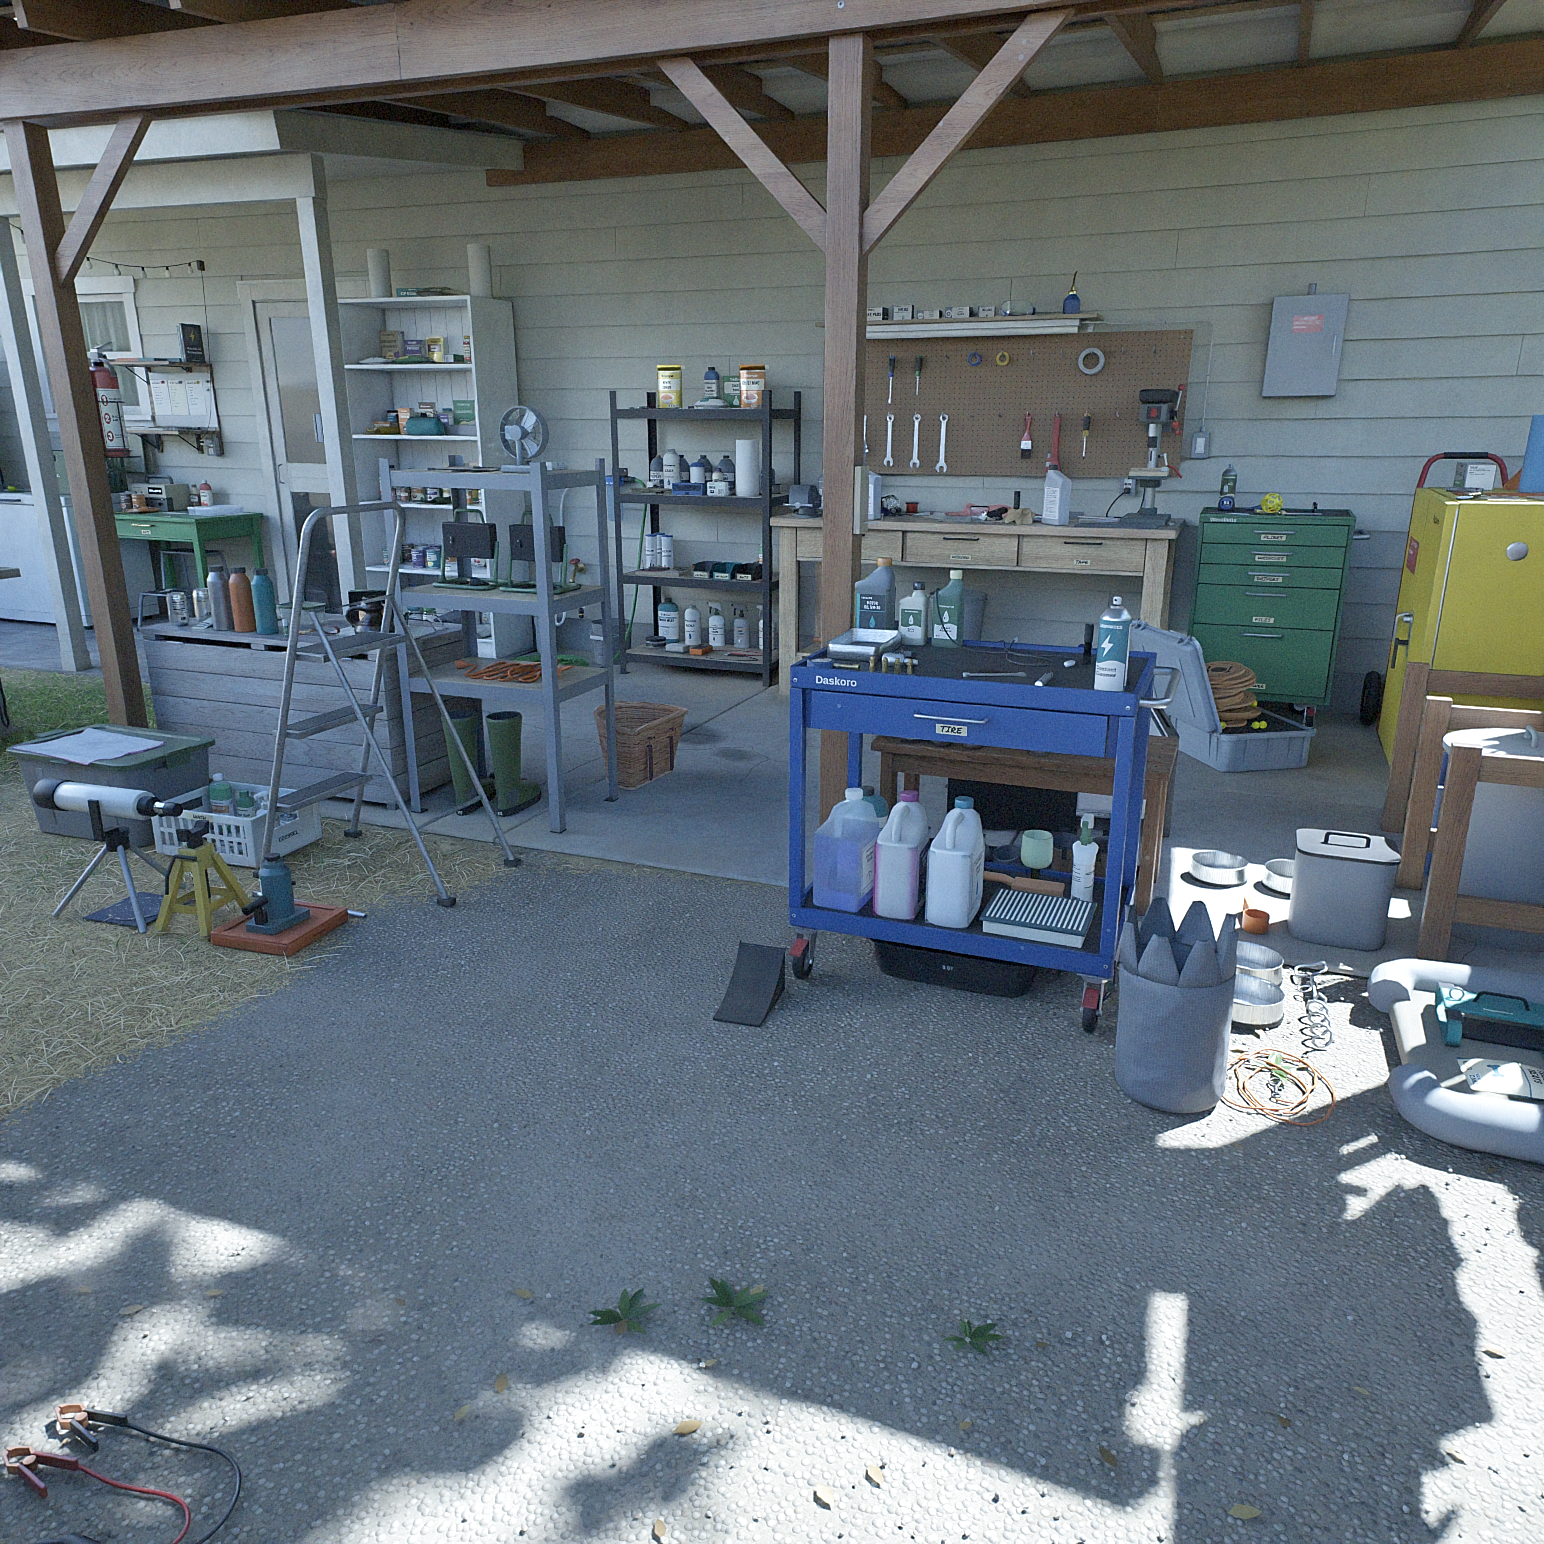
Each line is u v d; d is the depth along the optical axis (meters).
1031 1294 1.958
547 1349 1.843
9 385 8.346
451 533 4.150
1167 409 5.261
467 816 4.245
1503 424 5.187
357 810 4.002
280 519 7.775
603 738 4.523
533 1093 2.525
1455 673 3.899
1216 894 3.563
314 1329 1.888
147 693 6.008
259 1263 2.032
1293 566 5.557
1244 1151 2.337
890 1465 1.644
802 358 6.236
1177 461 5.636
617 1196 2.197
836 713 2.802
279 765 3.540
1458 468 4.540
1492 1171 2.276
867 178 3.074
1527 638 3.895
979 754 3.409
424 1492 1.607
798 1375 1.792
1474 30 4.486
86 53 3.741
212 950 3.194
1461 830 3.017
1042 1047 2.712
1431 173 5.054
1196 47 4.916
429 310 6.926
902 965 3.002
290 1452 1.672
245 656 4.348
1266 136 5.223
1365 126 5.087
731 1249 2.056
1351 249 5.217
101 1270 2.022
